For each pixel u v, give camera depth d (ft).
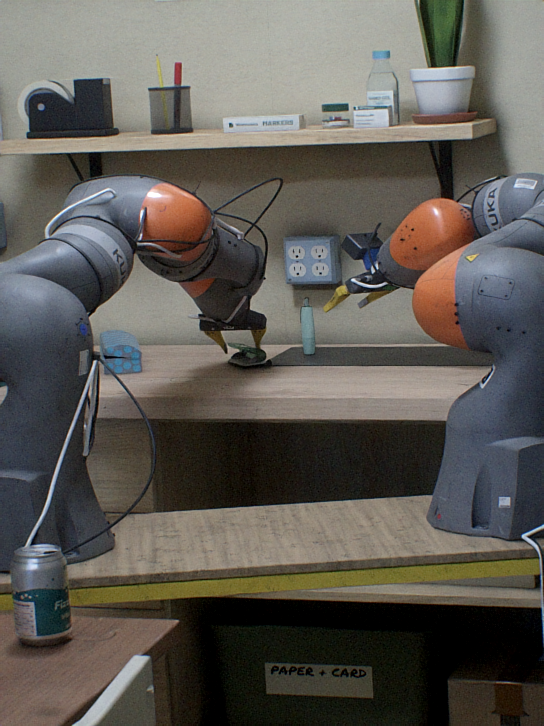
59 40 13.318
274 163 13.073
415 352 12.571
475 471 9.449
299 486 13.344
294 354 12.728
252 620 13.009
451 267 9.469
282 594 11.693
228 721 12.333
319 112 12.923
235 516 10.048
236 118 12.394
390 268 11.583
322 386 11.487
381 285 11.702
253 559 9.174
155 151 13.282
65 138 12.675
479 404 9.436
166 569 9.070
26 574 7.684
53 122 12.785
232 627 12.053
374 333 13.105
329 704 12.078
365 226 12.984
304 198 13.060
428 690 11.973
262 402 11.247
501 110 12.601
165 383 11.858
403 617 12.868
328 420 11.368
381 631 11.813
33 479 9.122
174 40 13.100
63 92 12.773
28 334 9.081
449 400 10.946
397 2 12.651
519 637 12.495
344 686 12.005
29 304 9.106
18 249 13.687
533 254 9.424
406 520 9.793
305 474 13.316
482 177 12.714
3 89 13.493
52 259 9.642
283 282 13.210
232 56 13.014
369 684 11.961
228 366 12.396
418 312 9.560
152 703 6.675
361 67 12.793
